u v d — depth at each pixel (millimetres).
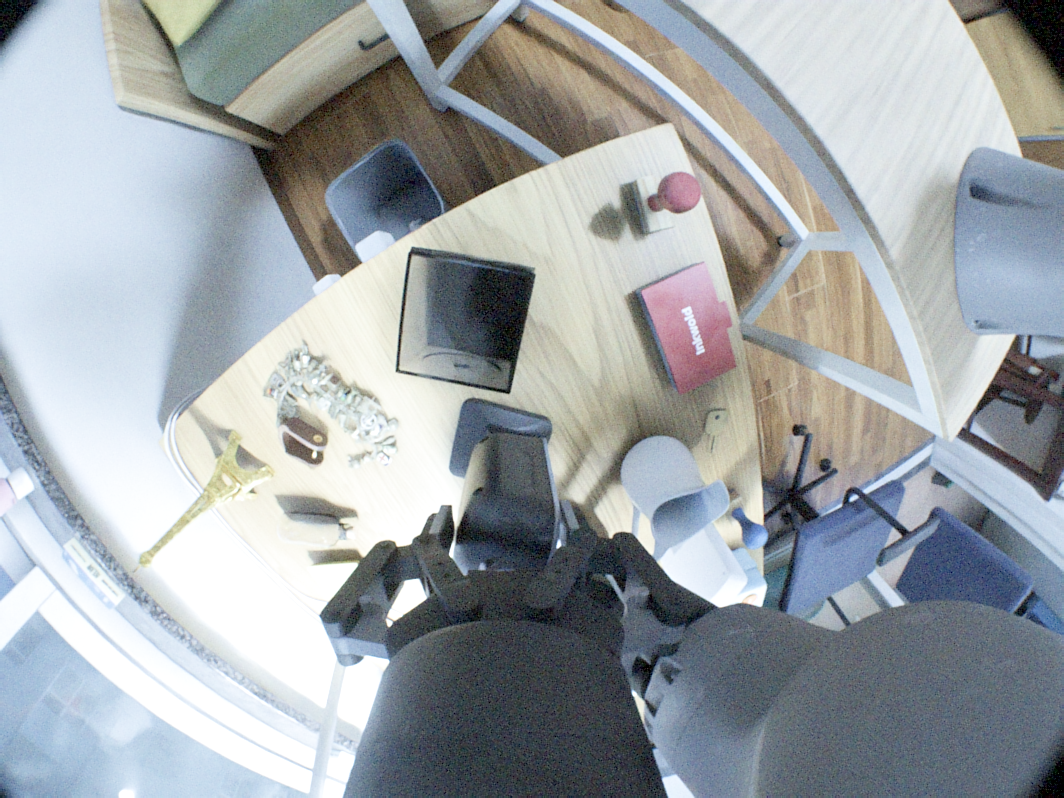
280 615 425
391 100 711
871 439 1162
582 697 57
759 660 104
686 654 130
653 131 203
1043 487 488
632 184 217
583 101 720
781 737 58
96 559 196
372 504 352
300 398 299
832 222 806
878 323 939
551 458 324
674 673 127
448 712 51
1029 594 895
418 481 337
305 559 399
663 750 113
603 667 69
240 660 326
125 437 291
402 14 333
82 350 244
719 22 133
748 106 192
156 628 243
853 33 109
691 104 607
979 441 868
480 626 74
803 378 1051
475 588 112
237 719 326
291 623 436
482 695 54
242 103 489
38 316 180
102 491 241
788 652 99
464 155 794
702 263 230
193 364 432
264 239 684
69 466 206
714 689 106
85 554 190
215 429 316
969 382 241
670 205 177
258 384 293
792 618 122
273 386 294
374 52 574
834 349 998
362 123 736
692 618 161
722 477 334
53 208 182
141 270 349
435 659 65
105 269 283
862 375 444
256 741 334
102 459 251
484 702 53
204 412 307
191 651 256
